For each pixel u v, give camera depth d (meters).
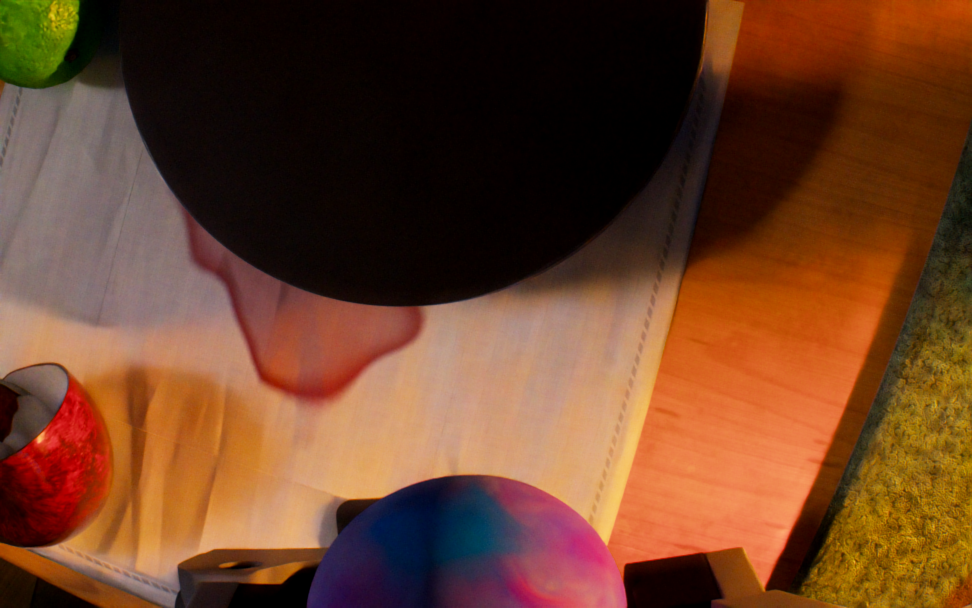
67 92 0.482
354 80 0.411
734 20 0.432
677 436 0.404
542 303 0.424
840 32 0.423
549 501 0.127
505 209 0.391
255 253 0.405
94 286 0.461
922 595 0.364
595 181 0.386
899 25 0.419
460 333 0.428
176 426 0.442
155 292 0.456
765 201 0.416
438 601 0.113
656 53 0.391
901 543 0.371
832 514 0.380
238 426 0.437
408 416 0.425
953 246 0.392
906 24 0.418
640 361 0.412
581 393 0.414
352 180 0.403
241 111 0.417
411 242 0.395
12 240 0.473
